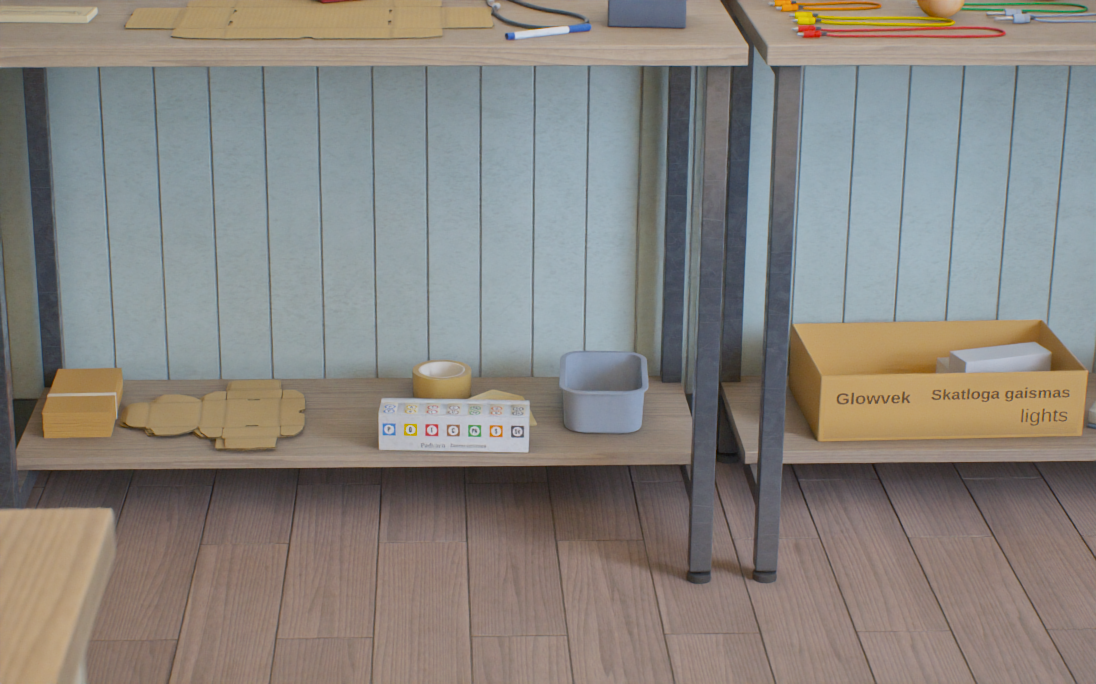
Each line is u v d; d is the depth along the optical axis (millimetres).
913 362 4091
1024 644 3487
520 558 3770
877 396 3819
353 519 3914
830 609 3597
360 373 4148
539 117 3997
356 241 4062
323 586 3664
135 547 3801
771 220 3479
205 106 3967
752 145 4029
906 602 3623
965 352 3962
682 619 3561
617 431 3862
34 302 4078
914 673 3396
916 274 4123
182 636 3495
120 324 4098
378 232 4058
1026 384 3831
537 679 3371
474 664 3415
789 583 3686
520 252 4080
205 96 3961
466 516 3935
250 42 3349
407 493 4022
